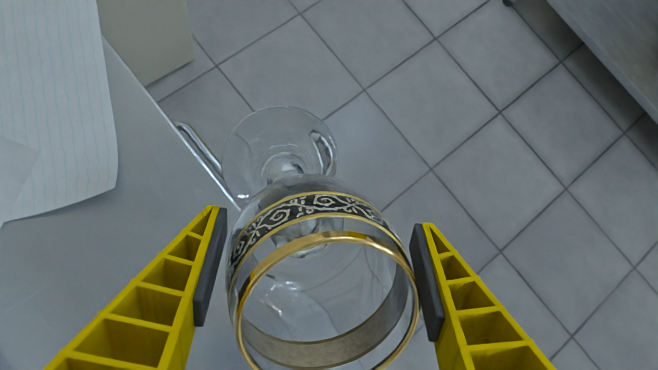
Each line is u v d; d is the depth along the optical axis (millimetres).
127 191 405
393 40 1488
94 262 387
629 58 1428
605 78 1595
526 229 1411
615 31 1444
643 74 1423
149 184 409
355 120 1400
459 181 1411
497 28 1567
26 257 379
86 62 424
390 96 1439
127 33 1065
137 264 392
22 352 363
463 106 1475
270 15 1435
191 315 101
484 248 1374
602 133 1540
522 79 1536
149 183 410
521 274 1375
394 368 1250
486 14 1573
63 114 408
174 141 422
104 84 422
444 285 110
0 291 370
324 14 1467
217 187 419
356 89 1425
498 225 1399
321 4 1474
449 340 101
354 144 1382
